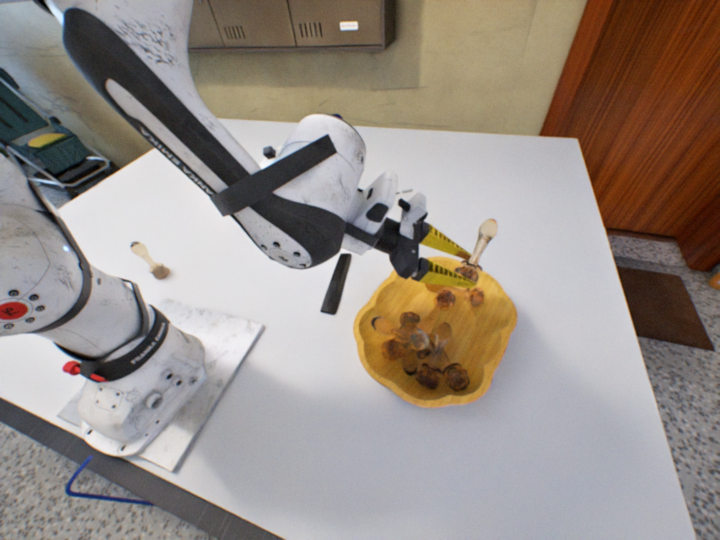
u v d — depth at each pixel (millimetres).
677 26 1100
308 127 317
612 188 1577
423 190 939
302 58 1423
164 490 463
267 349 609
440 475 444
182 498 454
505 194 890
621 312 598
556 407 492
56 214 384
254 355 603
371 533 407
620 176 1523
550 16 1036
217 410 535
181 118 211
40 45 1920
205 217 941
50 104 2317
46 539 995
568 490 420
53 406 566
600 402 492
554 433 468
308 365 578
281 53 1439
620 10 1119
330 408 521
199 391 548
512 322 543
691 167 1393
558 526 396
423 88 1337
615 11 1125
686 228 1582
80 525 1013
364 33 1134
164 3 198
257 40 1287
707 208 1472
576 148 1031
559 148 1040
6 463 1164
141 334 452
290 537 411
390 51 1277
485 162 1019
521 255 722
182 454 481
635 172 1487
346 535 408
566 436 464
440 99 1346
